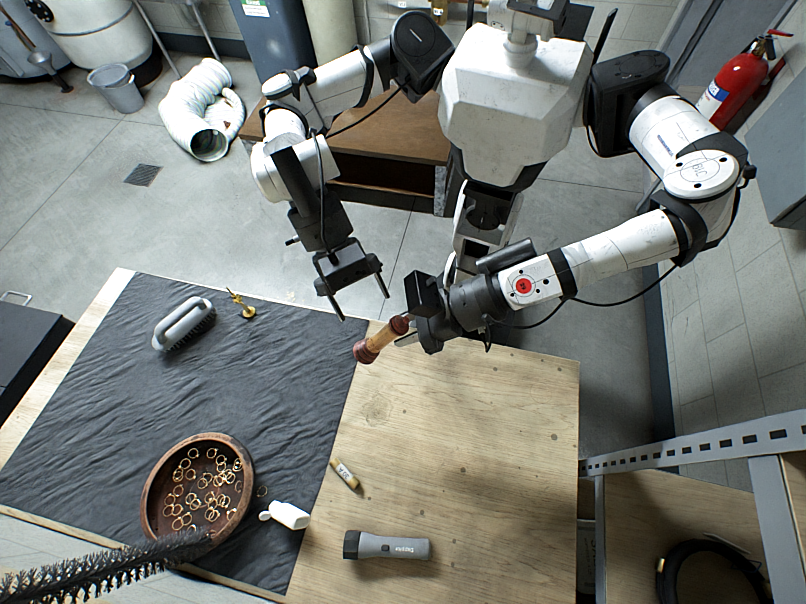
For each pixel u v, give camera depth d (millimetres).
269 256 2208
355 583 719
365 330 976
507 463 813
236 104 2853
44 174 2611
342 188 2458
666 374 1663
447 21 2637
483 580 715
